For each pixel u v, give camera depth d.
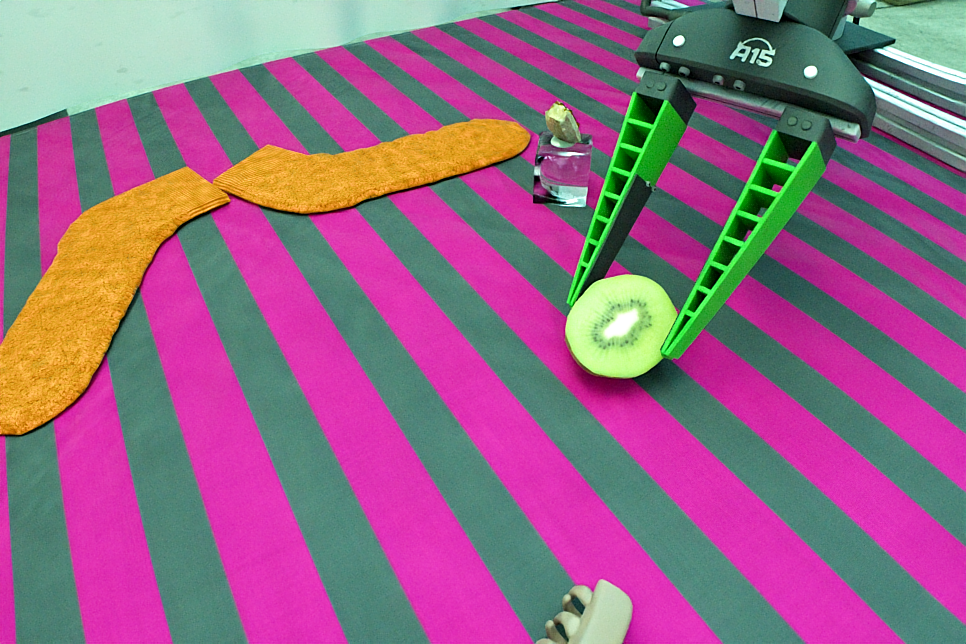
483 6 0.811
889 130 0.544
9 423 0.310
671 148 0.331
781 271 0.401
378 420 0.317
